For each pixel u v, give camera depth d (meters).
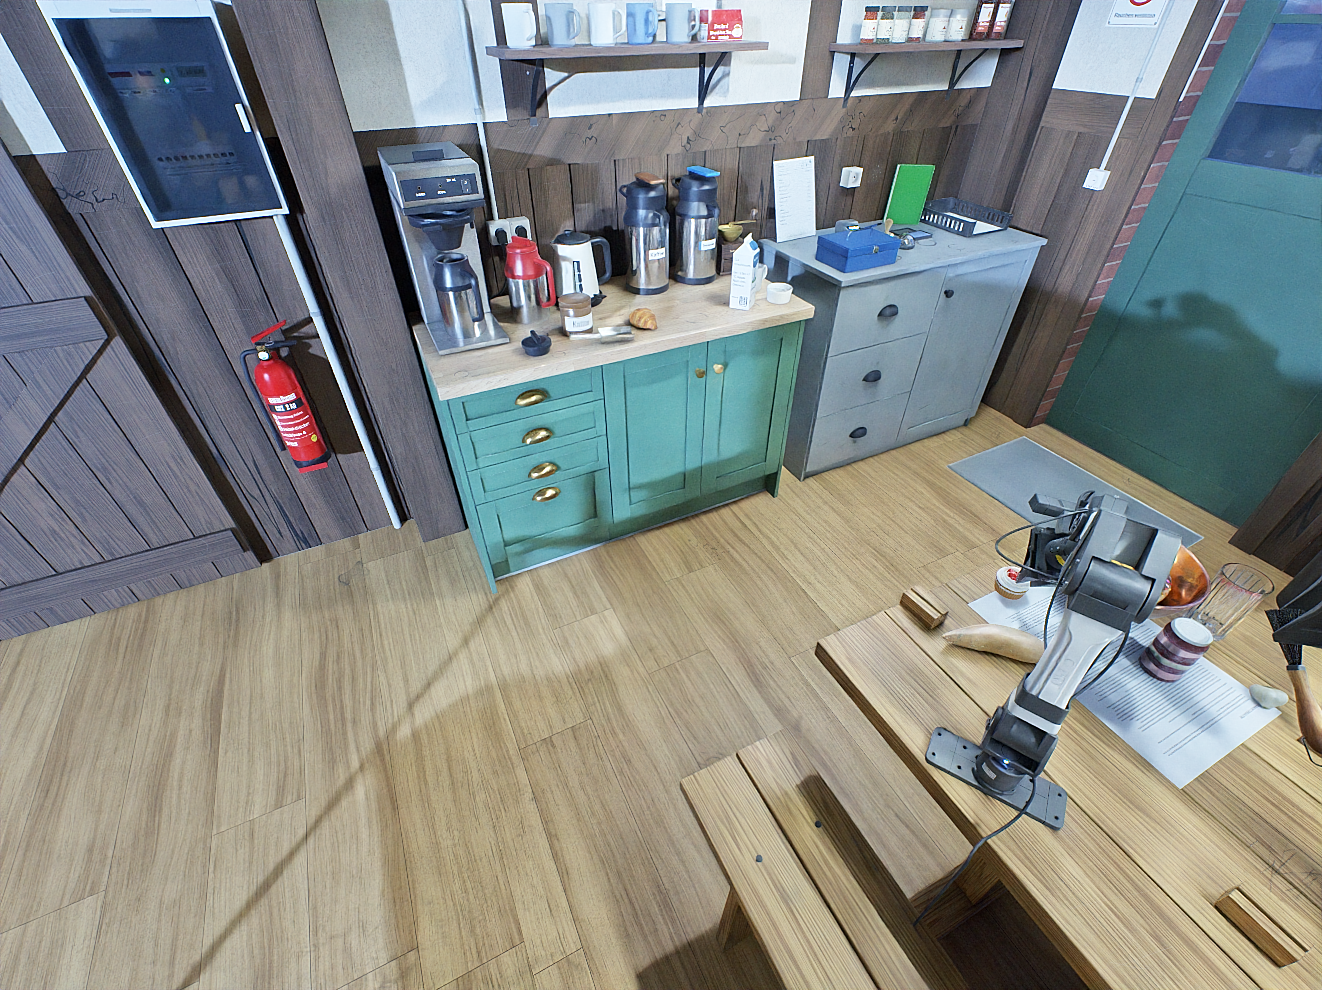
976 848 0.866
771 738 1.323
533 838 1.592
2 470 1.784
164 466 1.990
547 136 1.970
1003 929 1.431
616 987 1.349
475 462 1.890
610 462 2.138
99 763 1.755
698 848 1.571
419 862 1.548
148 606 2.215
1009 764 0.894
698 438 2.264
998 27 2.313
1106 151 2.453
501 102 1.860
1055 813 0.902
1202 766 0.967
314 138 1.570
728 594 2.248
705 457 2.340
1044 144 2.658
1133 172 2.379
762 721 1.849
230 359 1.934
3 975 1.371
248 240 1.778
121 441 1.893
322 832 1.606
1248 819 0.905
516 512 2.089
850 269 2.204
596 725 1.841
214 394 1.973
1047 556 1.114
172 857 1.560
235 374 1.967
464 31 1.706
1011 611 1.216
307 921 1.449
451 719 1.859
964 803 0.924
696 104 2.122
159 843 1.586
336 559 2.400
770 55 2.138
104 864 1.548
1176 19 2.146
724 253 2.289
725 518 2.582
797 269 2.366
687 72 2.048
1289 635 0.785
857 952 1.029
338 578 2.320
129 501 2.004
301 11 1.425
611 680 1.964
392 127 1.775
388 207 1.887
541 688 1.942
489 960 1.388
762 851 1.146
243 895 1.492
